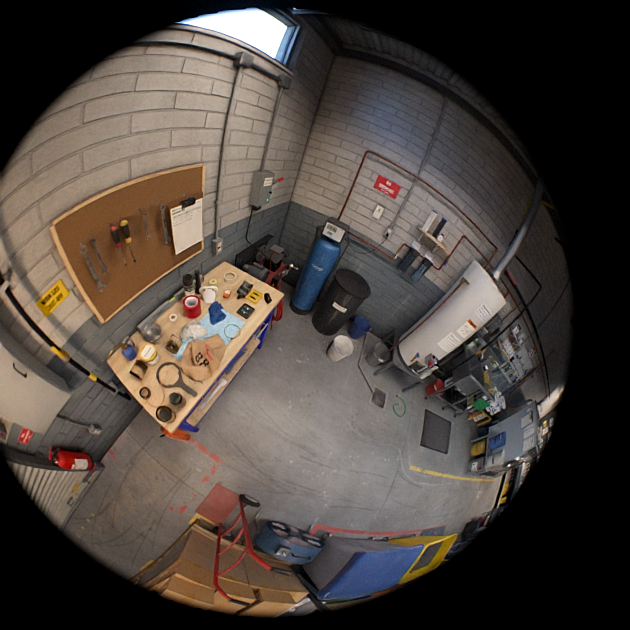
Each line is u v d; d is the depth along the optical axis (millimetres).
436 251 1430
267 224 1876
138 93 191
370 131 1032
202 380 919
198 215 915
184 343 1020
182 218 827
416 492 1097
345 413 1796
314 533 875
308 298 2285
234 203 1204
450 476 1132
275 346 2172
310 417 1720
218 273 1439
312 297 2274
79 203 339
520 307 823
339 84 745
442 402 2020
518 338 878
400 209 1405
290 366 2050
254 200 1314
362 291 1842
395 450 1530
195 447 1321
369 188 1463
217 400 1656
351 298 1835
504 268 708
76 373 599
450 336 1286
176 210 760
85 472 597
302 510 1067
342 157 1376
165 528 662
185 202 769
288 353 2148
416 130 756
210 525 830
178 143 542
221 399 1672
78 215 351
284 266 2102
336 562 386
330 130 1212
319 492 1208
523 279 676
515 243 506
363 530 847
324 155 1445
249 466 1315
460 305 1147
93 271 510
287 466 1366
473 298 1000
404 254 1686
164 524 693
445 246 1328
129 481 878
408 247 1548
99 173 339
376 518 941
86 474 611
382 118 859
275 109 771
